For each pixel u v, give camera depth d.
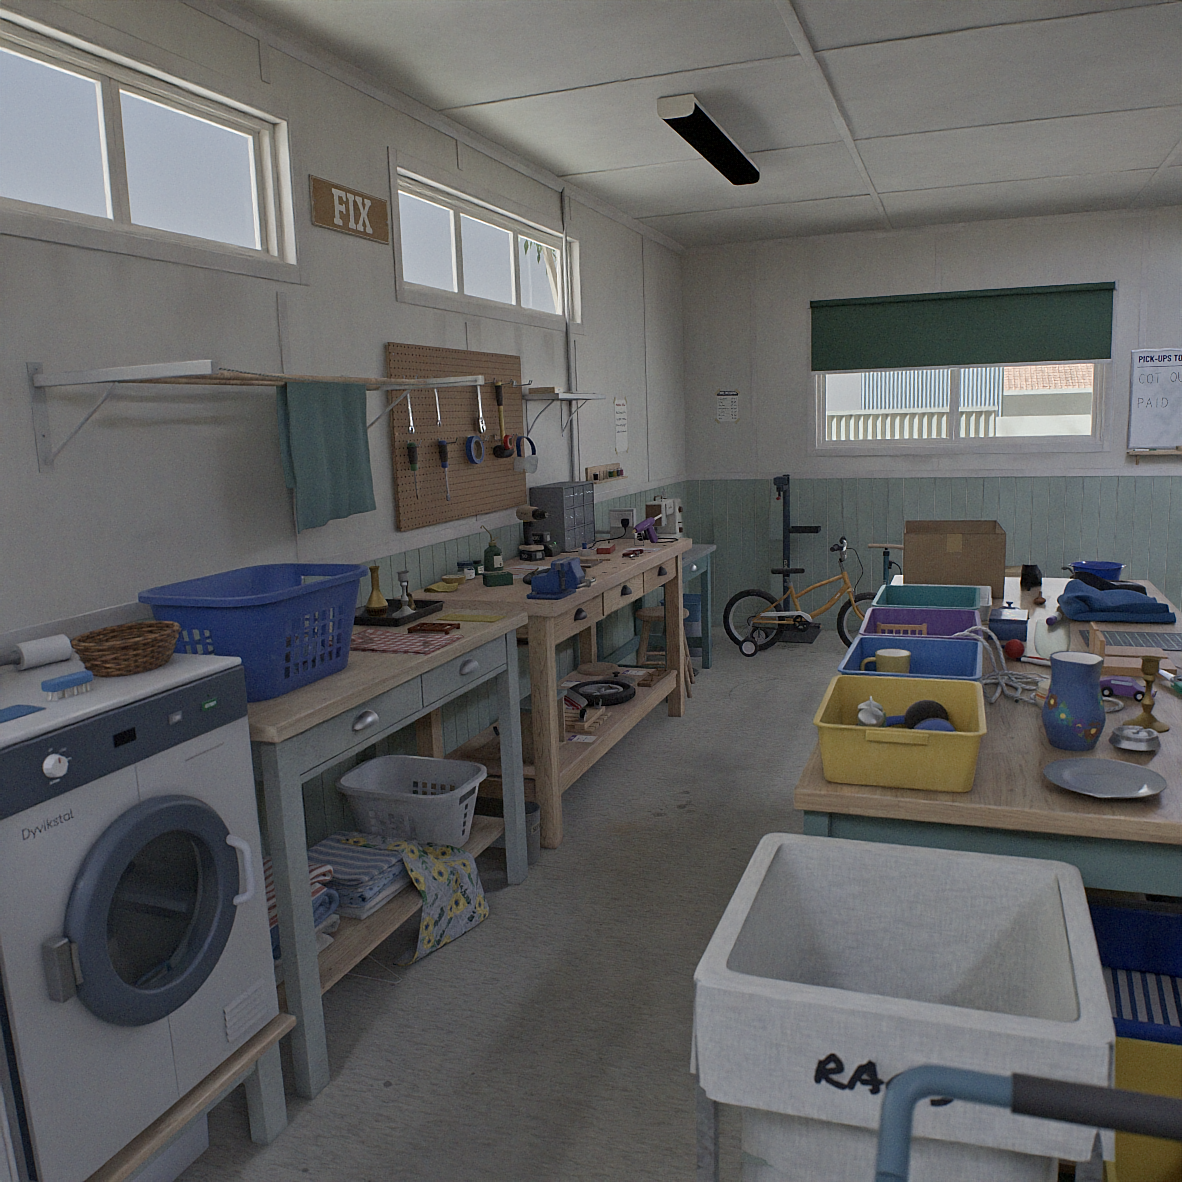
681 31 3.007
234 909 1.936
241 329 2.810
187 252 2.594
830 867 1.639
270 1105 2.122
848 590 6.162
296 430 2.833
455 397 3.942
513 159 4.364
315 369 3.136
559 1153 2.075
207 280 2.677
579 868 3.424
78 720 1.624
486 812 3.949
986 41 3.146
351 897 2.700
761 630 6.612
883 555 6.610
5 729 1.541
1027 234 6.185
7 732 1.525
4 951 1.500
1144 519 6.229
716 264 6.889
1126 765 1.726
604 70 3.330
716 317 6.952
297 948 2.201
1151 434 6.129
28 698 1.725
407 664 2.572
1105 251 6.050
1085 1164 1.125
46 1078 1.573
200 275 2.652
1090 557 6.377
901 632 2.612
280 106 2.919
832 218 6.036
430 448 3.772
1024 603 3.278
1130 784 1.673
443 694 2.802
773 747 4.597
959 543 3.383
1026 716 2.083
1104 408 6.200
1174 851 1.584
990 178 5.070
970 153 4.558
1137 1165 1.558
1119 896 2.457
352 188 3.287
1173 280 5.949
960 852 1.582
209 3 2.611
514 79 3.386
